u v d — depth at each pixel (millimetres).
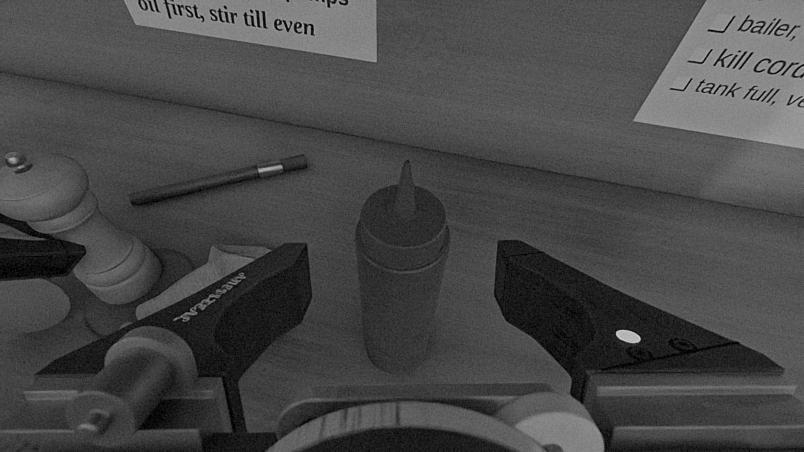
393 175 462
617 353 87
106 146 477
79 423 66
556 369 321
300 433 54
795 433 71
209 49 461
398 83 436
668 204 447
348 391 62
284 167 448
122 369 69
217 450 74
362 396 60
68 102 532
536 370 320
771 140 385
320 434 52
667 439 72
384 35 398
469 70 405
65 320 334
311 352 324
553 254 396
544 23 354
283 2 396
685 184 447
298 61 445
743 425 71
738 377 80
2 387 298
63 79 559
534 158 469
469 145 477
